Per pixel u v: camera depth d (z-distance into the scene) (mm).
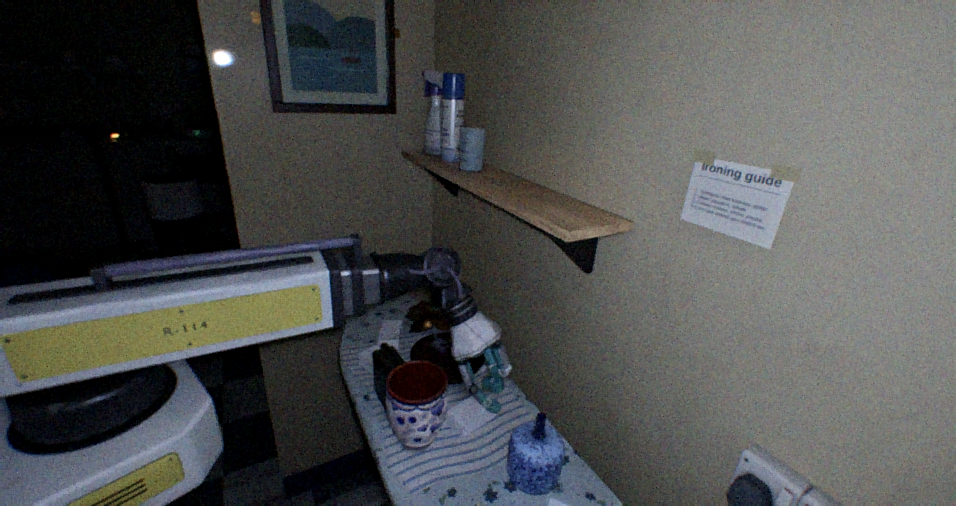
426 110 1326
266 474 1684
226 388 2114
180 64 3765
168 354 505
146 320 479
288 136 1157
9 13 3163
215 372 2217
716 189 573
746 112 527
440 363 1014
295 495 1605
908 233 413
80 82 3487
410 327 1156
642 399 746
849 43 431
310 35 1090
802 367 513
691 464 675
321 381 1493
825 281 479
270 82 1074
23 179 3153
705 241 599
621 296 754
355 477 1696
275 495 1604
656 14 615
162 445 479
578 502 703
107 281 481
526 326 1044
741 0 513
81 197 3357
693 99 585
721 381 609
